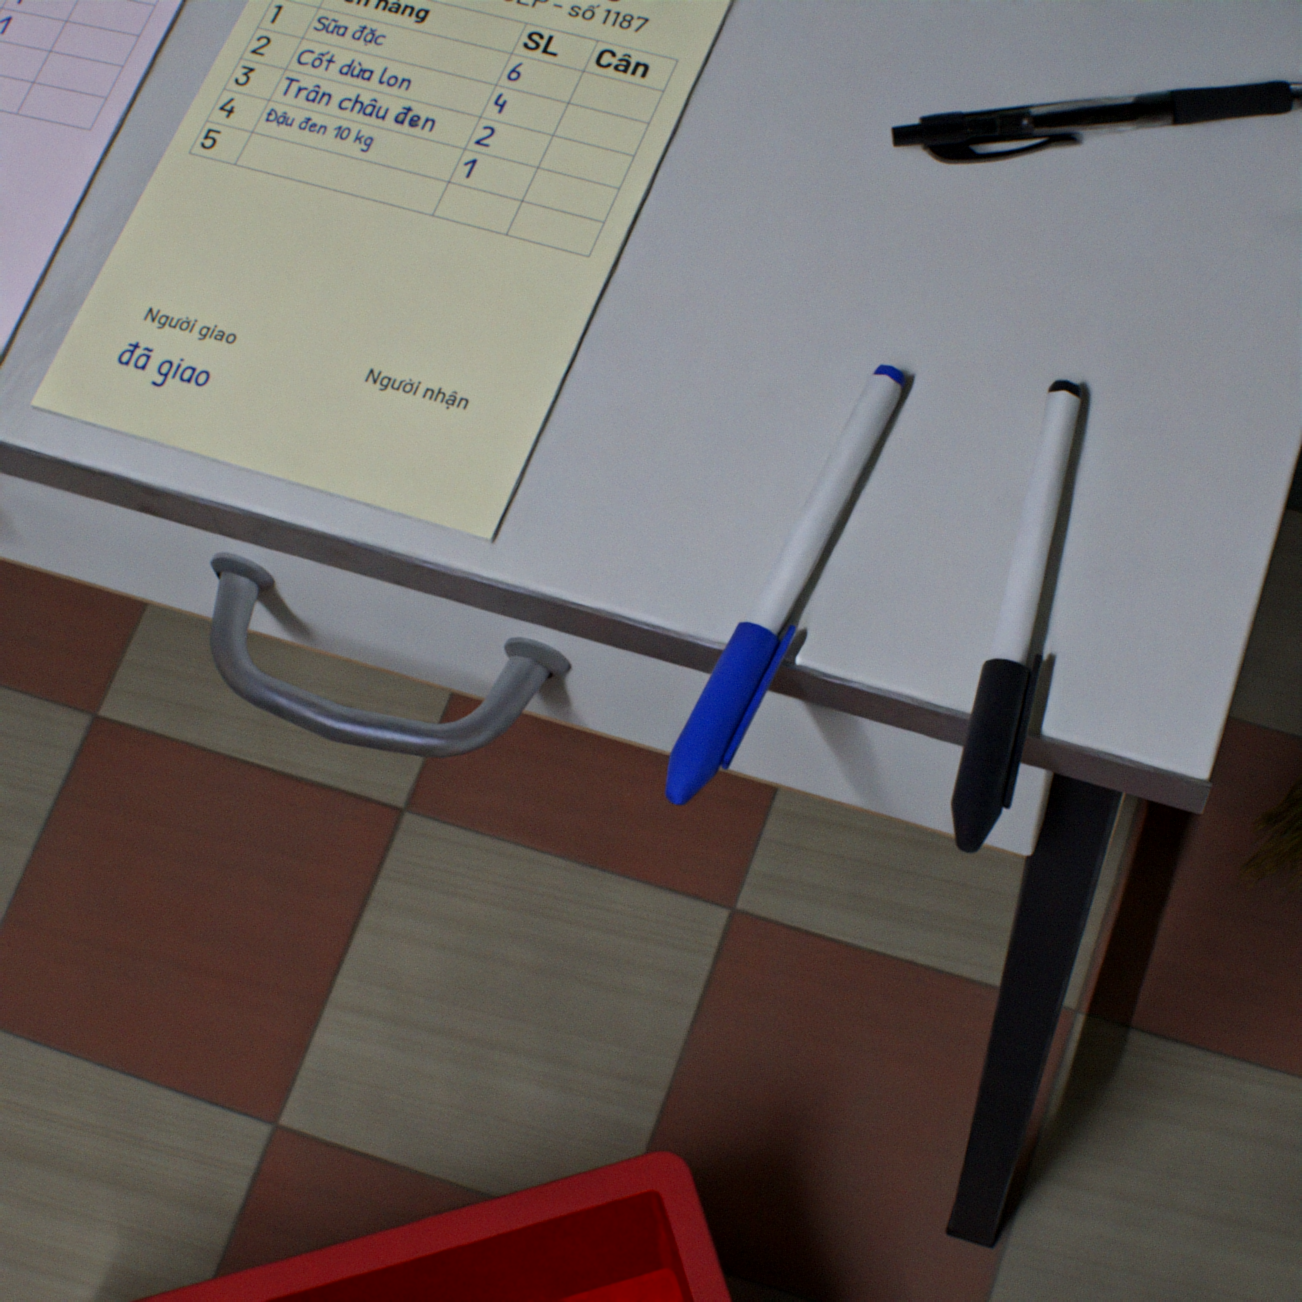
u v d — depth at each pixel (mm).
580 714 847
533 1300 1386
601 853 1516
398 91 808
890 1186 1425
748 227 783
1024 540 722
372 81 810
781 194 787
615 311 773
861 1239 1414
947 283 770
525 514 747
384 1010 1484
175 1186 1448
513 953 1494
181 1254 1432
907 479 744
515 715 803
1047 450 734
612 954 1490
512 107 803
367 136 802
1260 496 735
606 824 1523
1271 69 796
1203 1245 1400
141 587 877
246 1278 1244
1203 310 761
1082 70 800
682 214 786
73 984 1502
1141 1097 1436
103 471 763
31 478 783
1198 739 706
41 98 817
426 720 1557
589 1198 1251
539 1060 1467
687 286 775
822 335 765
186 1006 1492
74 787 1553
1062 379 755
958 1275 1402
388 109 805
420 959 1496
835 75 804
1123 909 1482
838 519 740
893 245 777
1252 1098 1432
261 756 1554
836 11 815
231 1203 1443
